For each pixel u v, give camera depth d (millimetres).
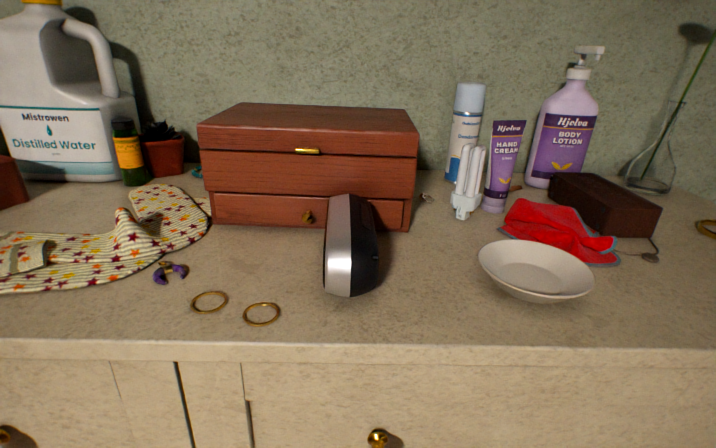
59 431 375
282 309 346
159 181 632
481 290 384
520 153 739
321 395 349
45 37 532
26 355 307
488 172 548
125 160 586
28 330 310
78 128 574
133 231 412
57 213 508
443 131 718
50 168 599
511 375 343
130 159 587
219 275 391
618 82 687
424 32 647
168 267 388
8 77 543
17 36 523
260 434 382
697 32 655
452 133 652
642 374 345
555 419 380
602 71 679
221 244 449
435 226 515
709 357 322
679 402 362
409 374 340
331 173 450
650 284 406
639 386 352
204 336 311
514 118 711
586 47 569
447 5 631
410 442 391
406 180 452
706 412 380
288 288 375
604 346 318
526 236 489
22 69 538
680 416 382
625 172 759
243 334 315
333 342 311
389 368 337
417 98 692
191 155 729
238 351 310
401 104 696
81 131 576
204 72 668
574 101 604
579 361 321
